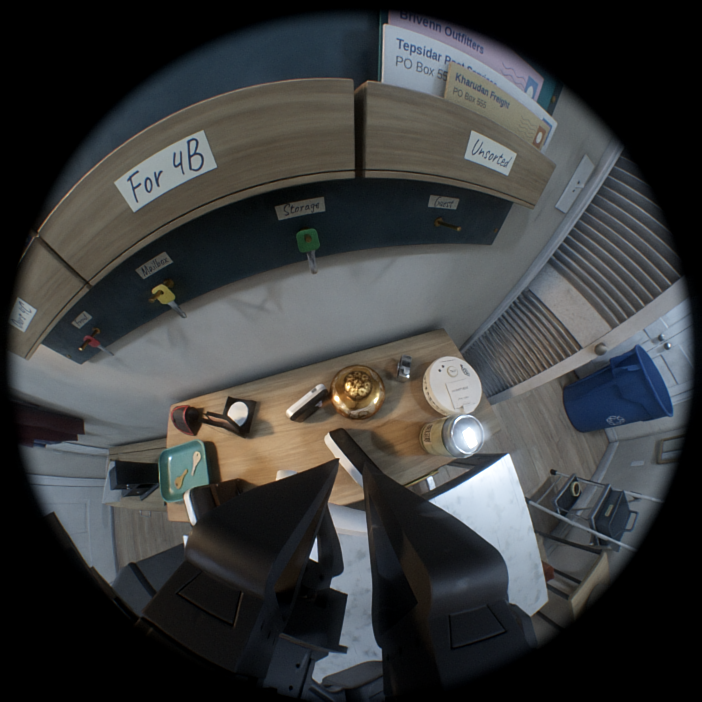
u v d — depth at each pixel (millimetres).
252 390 354
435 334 417
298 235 136
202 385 342
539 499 616
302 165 78
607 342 198
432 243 202
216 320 215
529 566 151
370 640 119
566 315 295
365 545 238
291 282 212
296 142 64
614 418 509
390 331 400
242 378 376
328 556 75
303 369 377
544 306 395
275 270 188
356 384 278
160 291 117
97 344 110
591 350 245
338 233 163
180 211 69
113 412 279
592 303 222
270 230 138
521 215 177
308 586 51
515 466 824
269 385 359
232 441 297
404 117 58
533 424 947
